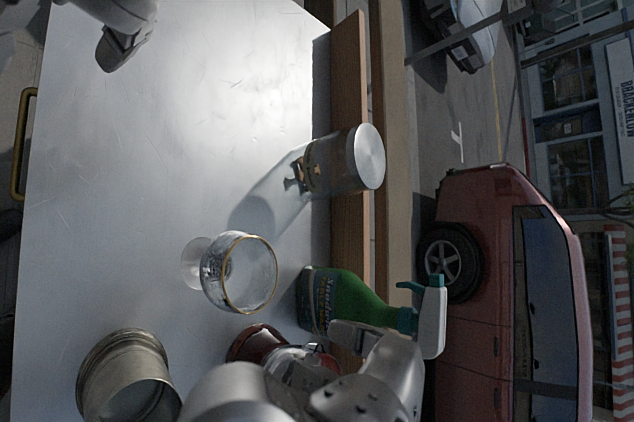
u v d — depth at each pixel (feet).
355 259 1.727
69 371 0.904
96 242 0.994
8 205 2.588
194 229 1.269
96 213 1.000
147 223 1.128
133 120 1.109
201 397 0.315
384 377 0.505
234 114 1.452
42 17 2.846
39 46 2.820
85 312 0.953
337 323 0.889
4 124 2.594
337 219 1.872
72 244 0.940
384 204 1.909
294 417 0.312
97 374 0.834
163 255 1.165
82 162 0.976
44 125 0.900
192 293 1.242
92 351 0.941
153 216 1.147
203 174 1.316
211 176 1.344
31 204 0.865
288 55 1.745
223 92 1.413
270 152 1.602
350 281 1.413
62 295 0.909
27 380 0.823
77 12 0.980
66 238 0.929
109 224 1.029
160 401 1.032
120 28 0.511
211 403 0.287
